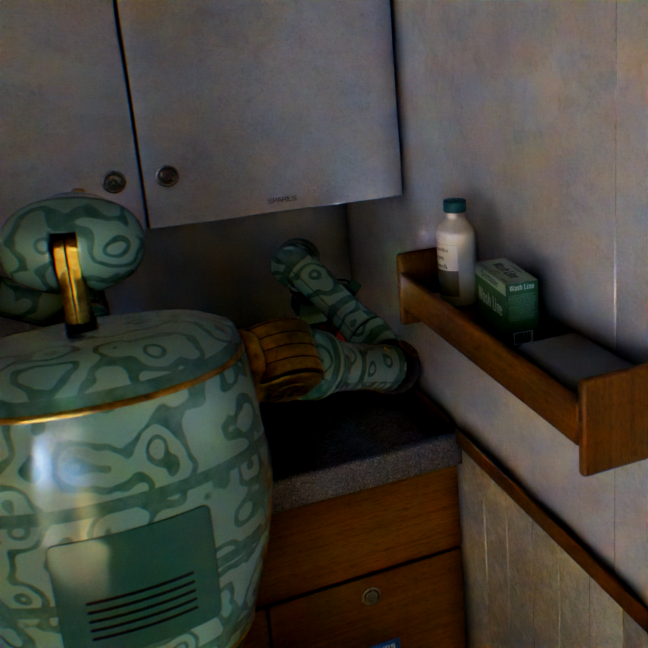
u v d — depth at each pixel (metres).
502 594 1.823
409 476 1.875
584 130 1.326
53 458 1.112
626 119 1.233
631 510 1.384
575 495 1.528
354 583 1.903
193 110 1.731
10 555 1.126
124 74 1.683
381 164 1.919
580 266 1.396
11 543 1.121
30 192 1.645
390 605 1.956
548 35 1.368
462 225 1.584
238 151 1.786
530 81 1.435
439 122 1.753
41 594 1.143
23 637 1.172
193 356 1.218
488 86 1.558
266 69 1.771
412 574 1.961
